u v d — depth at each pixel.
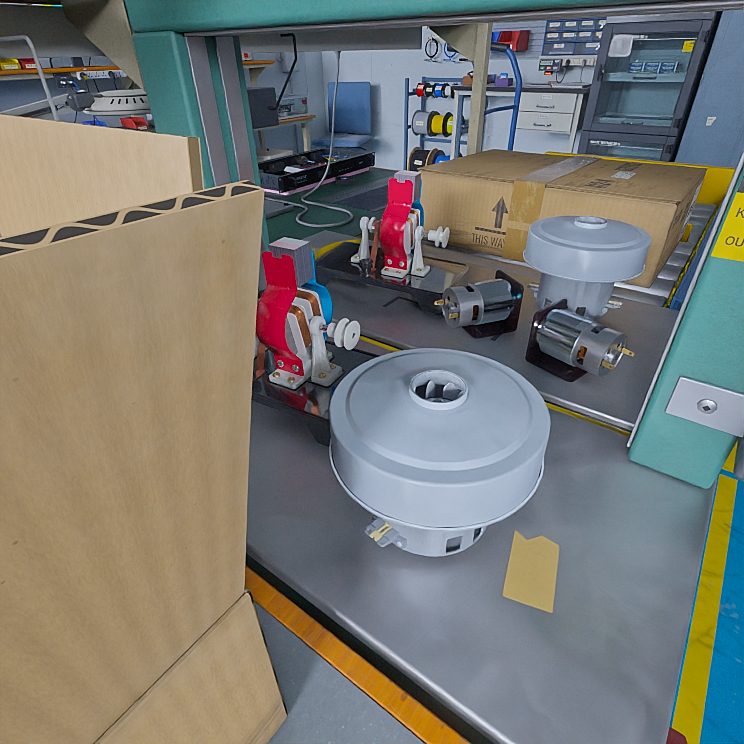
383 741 0.233
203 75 0.500
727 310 0.293
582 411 0.448
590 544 0.322
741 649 1.065
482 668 0.259
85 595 0.089
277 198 1.380
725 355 0.306
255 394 0.427
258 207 0.067
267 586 0.302
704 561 1.247
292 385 0.430
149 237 0.056
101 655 0.108
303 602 0.318
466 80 3.562
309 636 0.275
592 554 0.316
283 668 0.261
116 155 0.125
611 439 0.408
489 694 0.249
